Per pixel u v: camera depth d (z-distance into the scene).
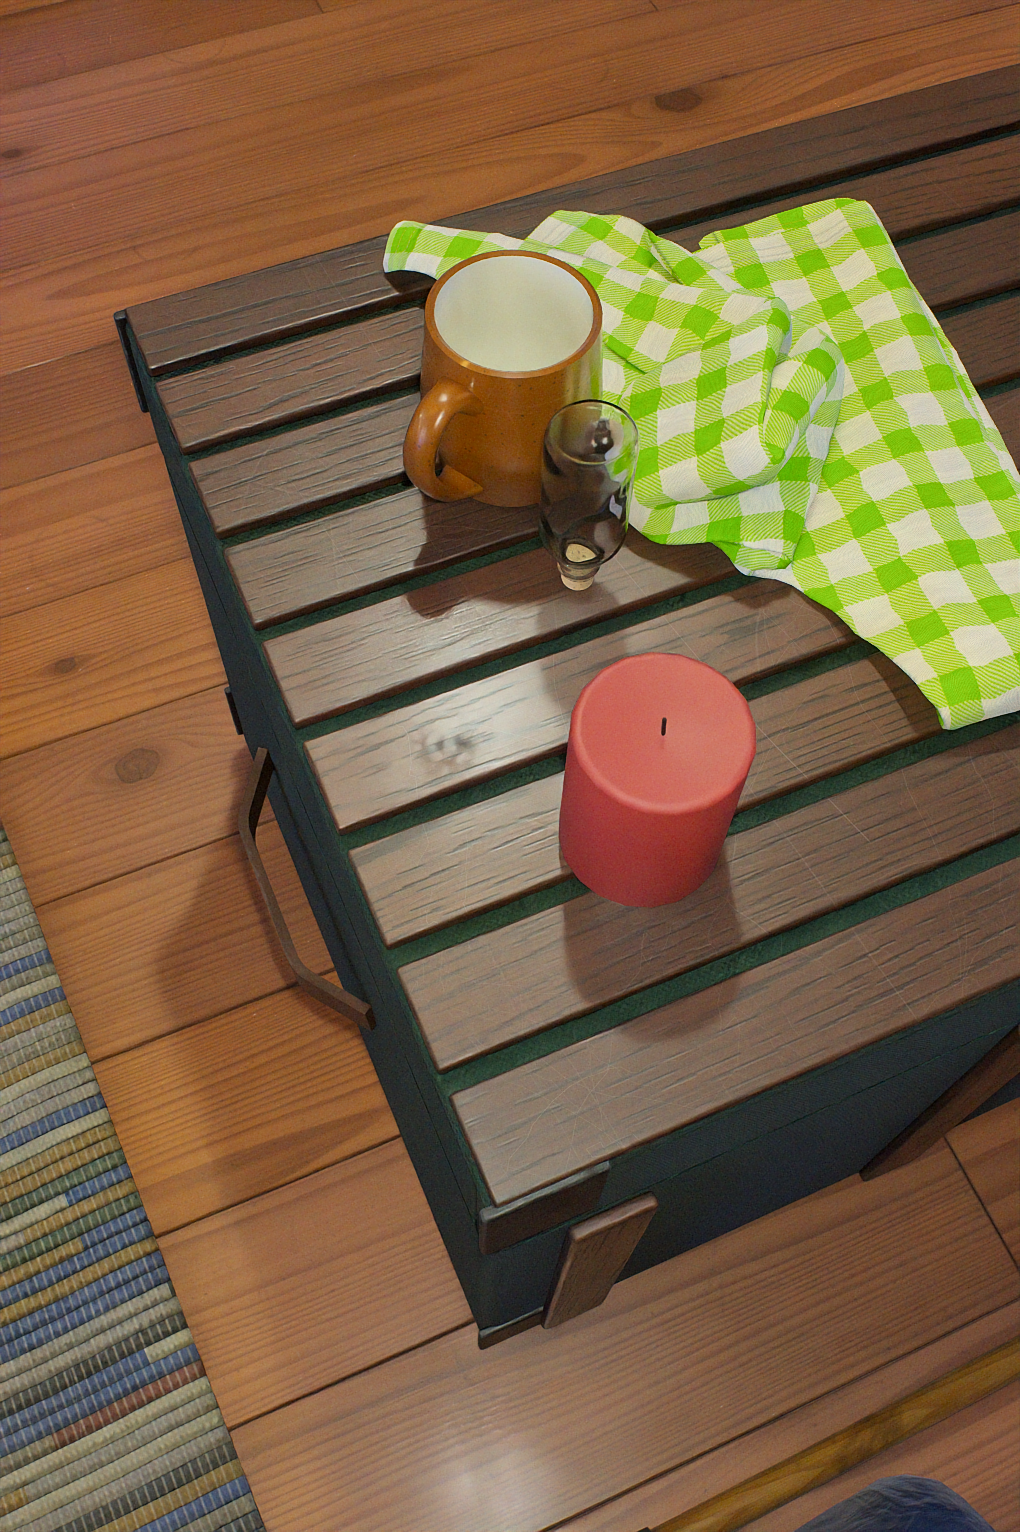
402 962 0.583
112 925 1.079
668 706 0.536
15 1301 0.943
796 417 0.638
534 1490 0.904
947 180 0.804
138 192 1.458
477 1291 0.789
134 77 1.544
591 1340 0.948
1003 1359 0.924
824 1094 0.624
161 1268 0.953
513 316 0.670
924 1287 0.969
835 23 1.620
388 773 0.615
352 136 1.506
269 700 0.692
